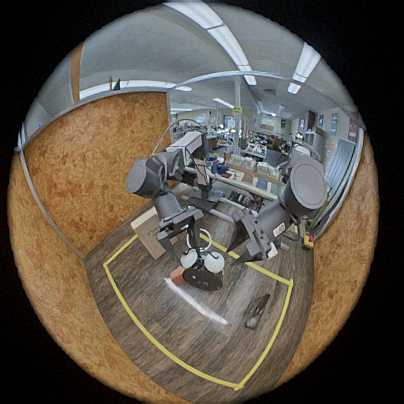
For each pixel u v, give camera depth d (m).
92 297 0.259
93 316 0.164
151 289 0.371
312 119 1.338
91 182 0.411
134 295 0.339
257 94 2.307
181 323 0.268
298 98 1.085
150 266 0.455
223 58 0.711
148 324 0.251
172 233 0.243
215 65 1.088
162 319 0.276
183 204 0.781
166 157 0.244
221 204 0.757
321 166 0.058
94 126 0.305
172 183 0.993
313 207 0.065
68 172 0.269
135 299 0.326
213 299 0.338
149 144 0.651
